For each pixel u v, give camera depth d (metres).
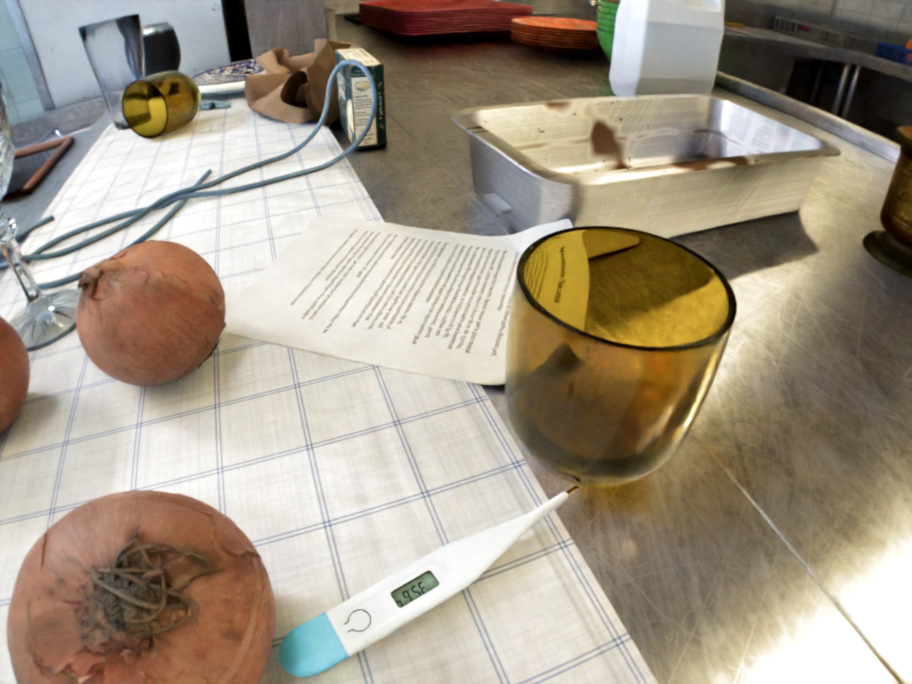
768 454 0.214
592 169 0.468
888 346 0.272
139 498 0.125
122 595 0.098
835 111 2.285
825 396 0.241
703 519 0.190
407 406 0.238
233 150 0.527
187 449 0.216
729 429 0.226
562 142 0.446
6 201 0.467
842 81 2.180
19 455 0.207
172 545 0.113
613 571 0.175
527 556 0.180
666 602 0.165
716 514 0.192
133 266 0.209
